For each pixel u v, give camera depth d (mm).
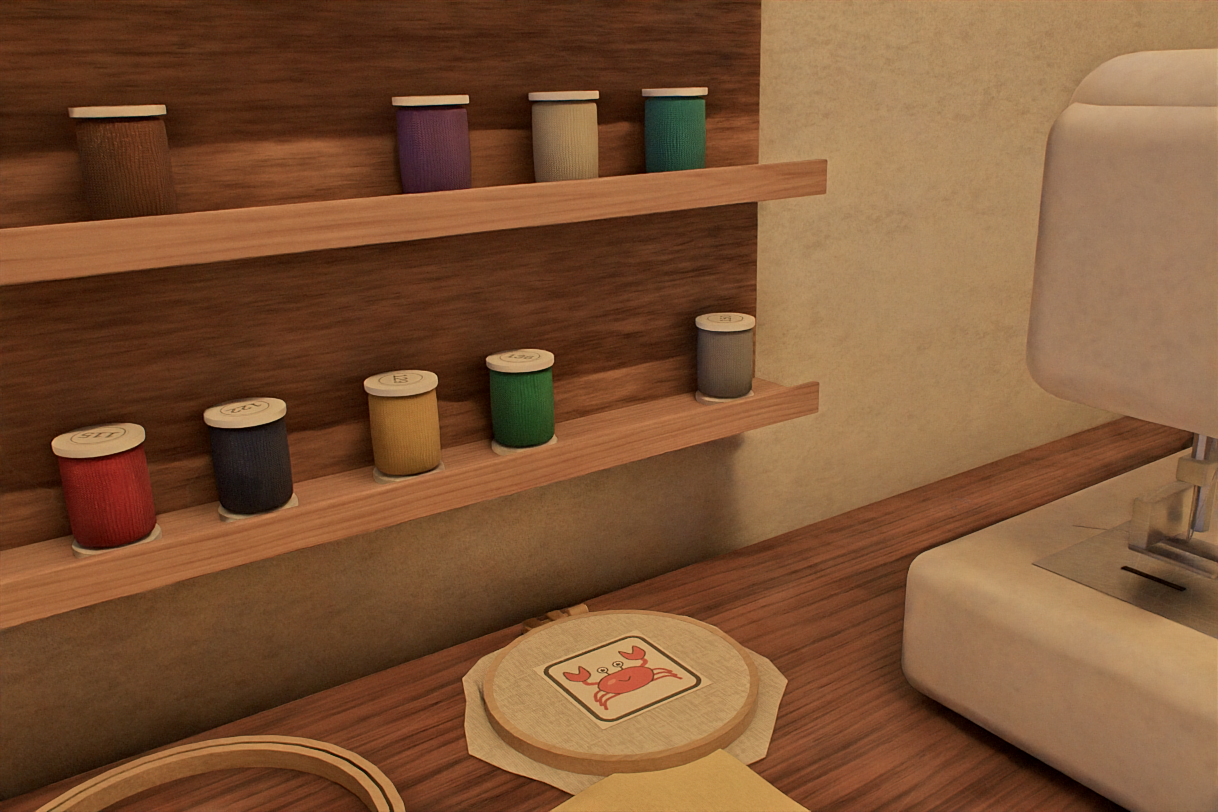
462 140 437
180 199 414
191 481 442
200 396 436
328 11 429
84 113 359
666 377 577
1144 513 430
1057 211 390
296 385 458
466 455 496
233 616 478
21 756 439
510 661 508
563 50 493
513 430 489
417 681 509
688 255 565
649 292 556
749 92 562
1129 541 438
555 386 536
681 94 493
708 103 549
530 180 500
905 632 474
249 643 485
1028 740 425
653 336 565
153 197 374
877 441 708
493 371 488
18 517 408
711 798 417
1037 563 448
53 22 376
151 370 423
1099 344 385
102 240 354
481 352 507
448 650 537
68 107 384
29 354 396
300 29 424
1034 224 750
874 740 455
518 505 553
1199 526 439
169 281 418
